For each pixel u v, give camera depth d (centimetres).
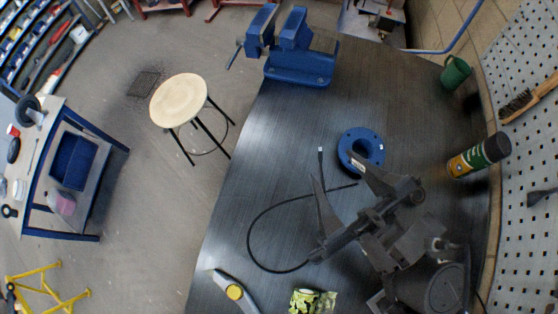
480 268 36.0
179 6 194.6
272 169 51.9
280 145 53.8
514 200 31.5
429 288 14.7
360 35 100.9
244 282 43.3
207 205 137.9
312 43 52.7
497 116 42.2
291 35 45.6
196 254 127.0
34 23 114.4
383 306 36.9
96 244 125.9
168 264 124.1
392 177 24.3
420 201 45.5
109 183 143.1
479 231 41.6
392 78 60.8
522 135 31.8
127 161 149.1
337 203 48.9
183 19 206.6
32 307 89.2
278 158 52.8
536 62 25.3
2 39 71.7
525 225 26.0
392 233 21.7
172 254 126.5
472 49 57.1
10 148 66.7
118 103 169.2
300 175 51.3
